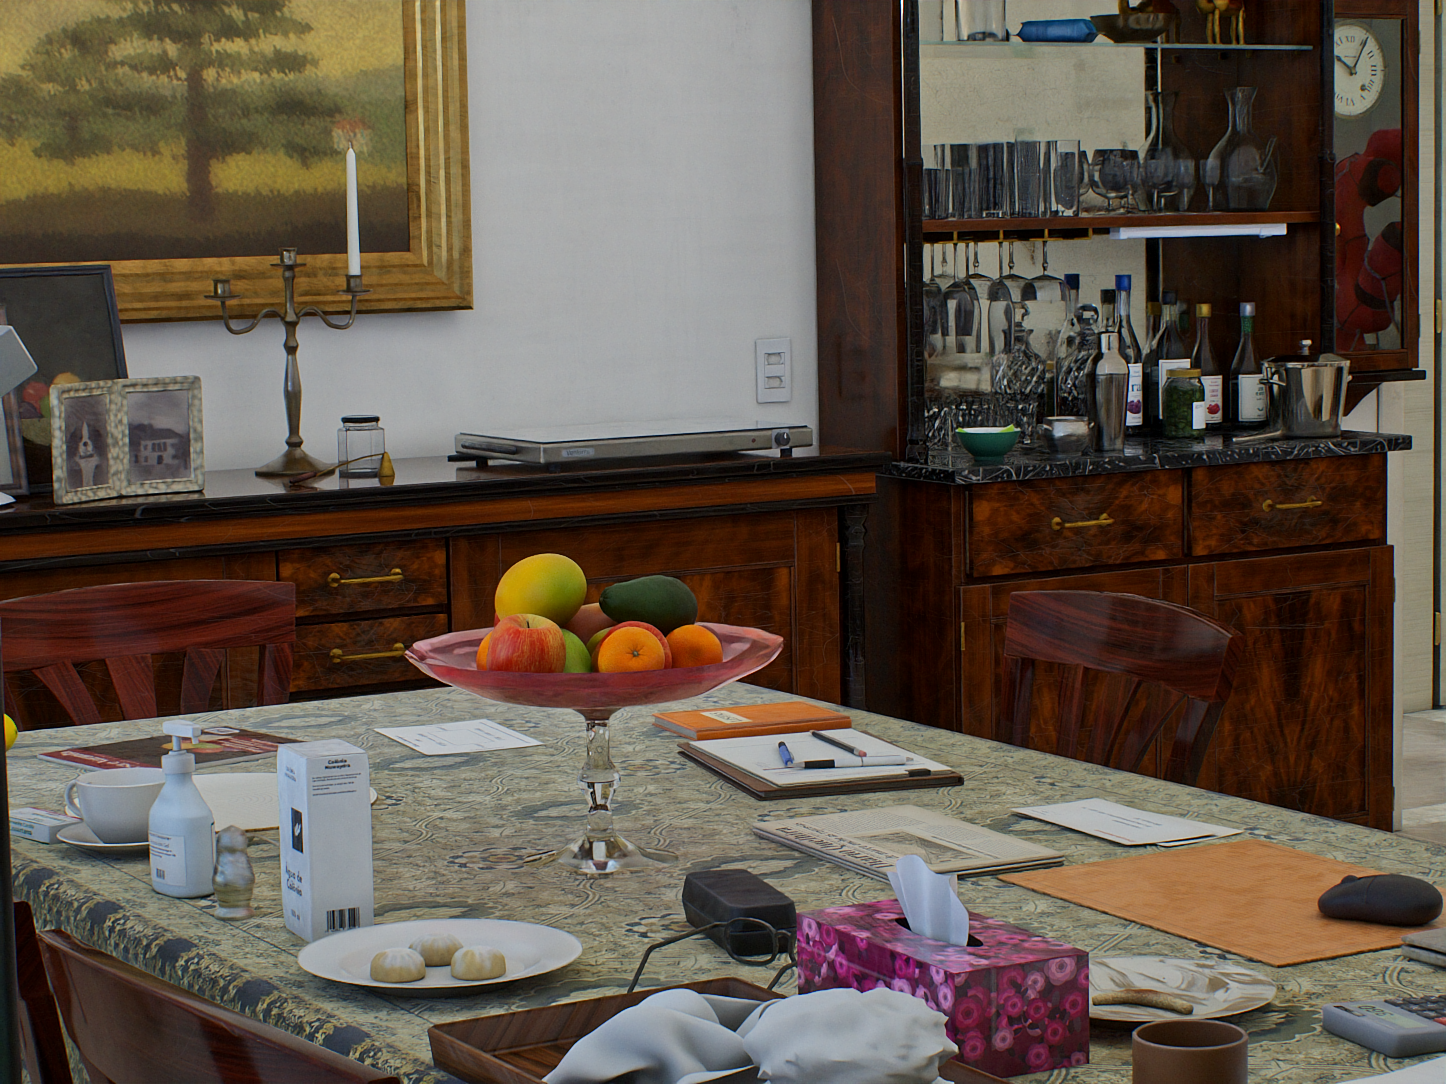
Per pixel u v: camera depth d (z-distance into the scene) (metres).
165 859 2.995
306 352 5.549
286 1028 2.552
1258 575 6.081
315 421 5.568
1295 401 6.191
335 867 2.796
